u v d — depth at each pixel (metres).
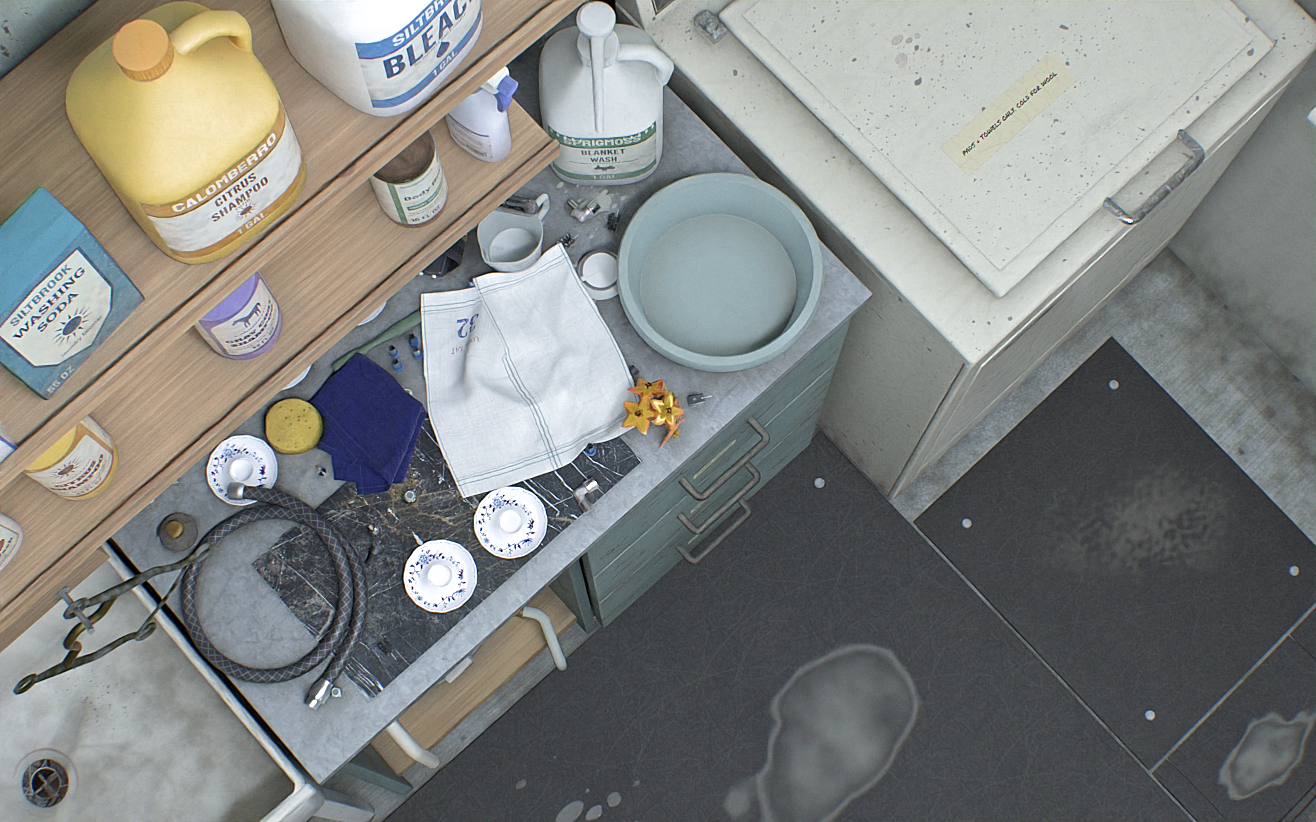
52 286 1.499
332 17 1.536
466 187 2.007
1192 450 3.263
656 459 2.345
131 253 1.673
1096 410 3.280
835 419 3.116
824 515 3.234
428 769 3.135
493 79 1.804
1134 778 3.124
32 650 2.593
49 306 1.519
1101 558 3.216
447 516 2.323
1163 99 2.425
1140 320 3.331
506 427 2.335
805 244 2.332
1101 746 3.137
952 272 2.390
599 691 3.159
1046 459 3.259
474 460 2.338
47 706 2.598
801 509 3.236
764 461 2.938
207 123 1.490
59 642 2.620
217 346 1.910
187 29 1.464
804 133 2.436
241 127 1.509
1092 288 2.796
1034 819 3.107
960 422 2.925
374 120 1.704
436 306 2.382
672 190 2.338
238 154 1.521
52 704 2.599
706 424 2.356
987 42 2.443
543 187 2.432
